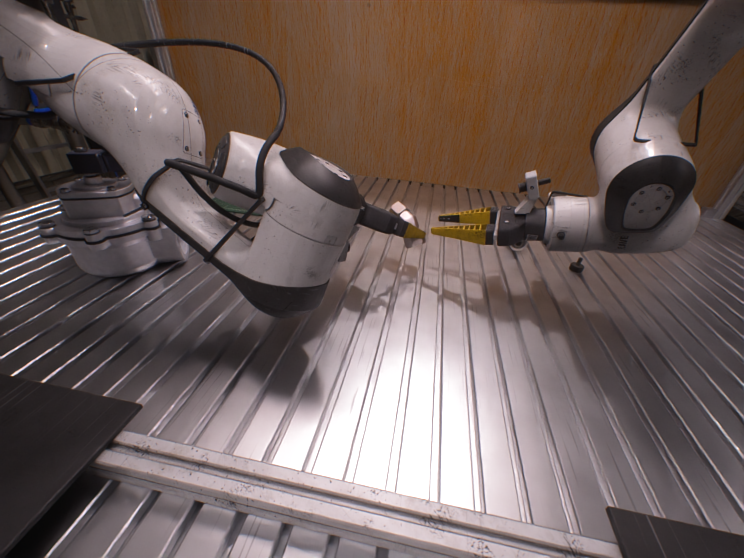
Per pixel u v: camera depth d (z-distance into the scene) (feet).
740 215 3.277
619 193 1.321
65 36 1.081
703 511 0.955
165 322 1.485
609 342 1.568
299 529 0.852
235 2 3.128
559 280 2.042
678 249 2.580
